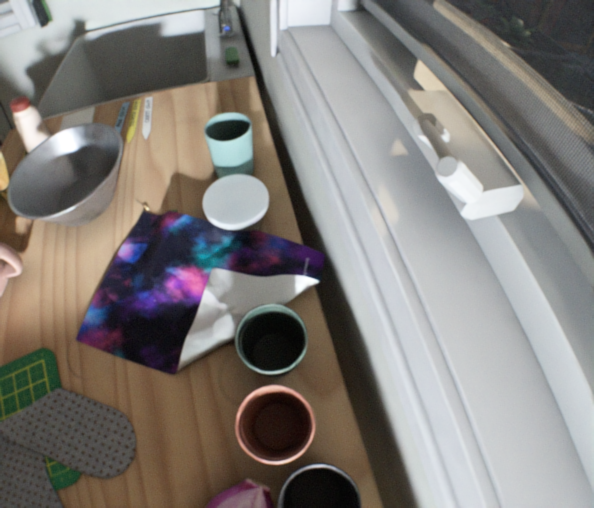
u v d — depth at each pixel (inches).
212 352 14.76
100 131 18.94
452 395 7.12
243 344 13.28
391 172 10.74
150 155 21.69
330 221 16.49
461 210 8.15
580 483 5.60
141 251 17.32
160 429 12.57
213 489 11.41
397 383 9.26
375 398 14.28
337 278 17.28
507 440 6.32
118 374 13.70
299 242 18.40
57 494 10.24
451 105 9.64
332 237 16.70
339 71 14.23
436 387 7.45
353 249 11.26
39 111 27.68
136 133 22.98
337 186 12.45
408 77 12.02
